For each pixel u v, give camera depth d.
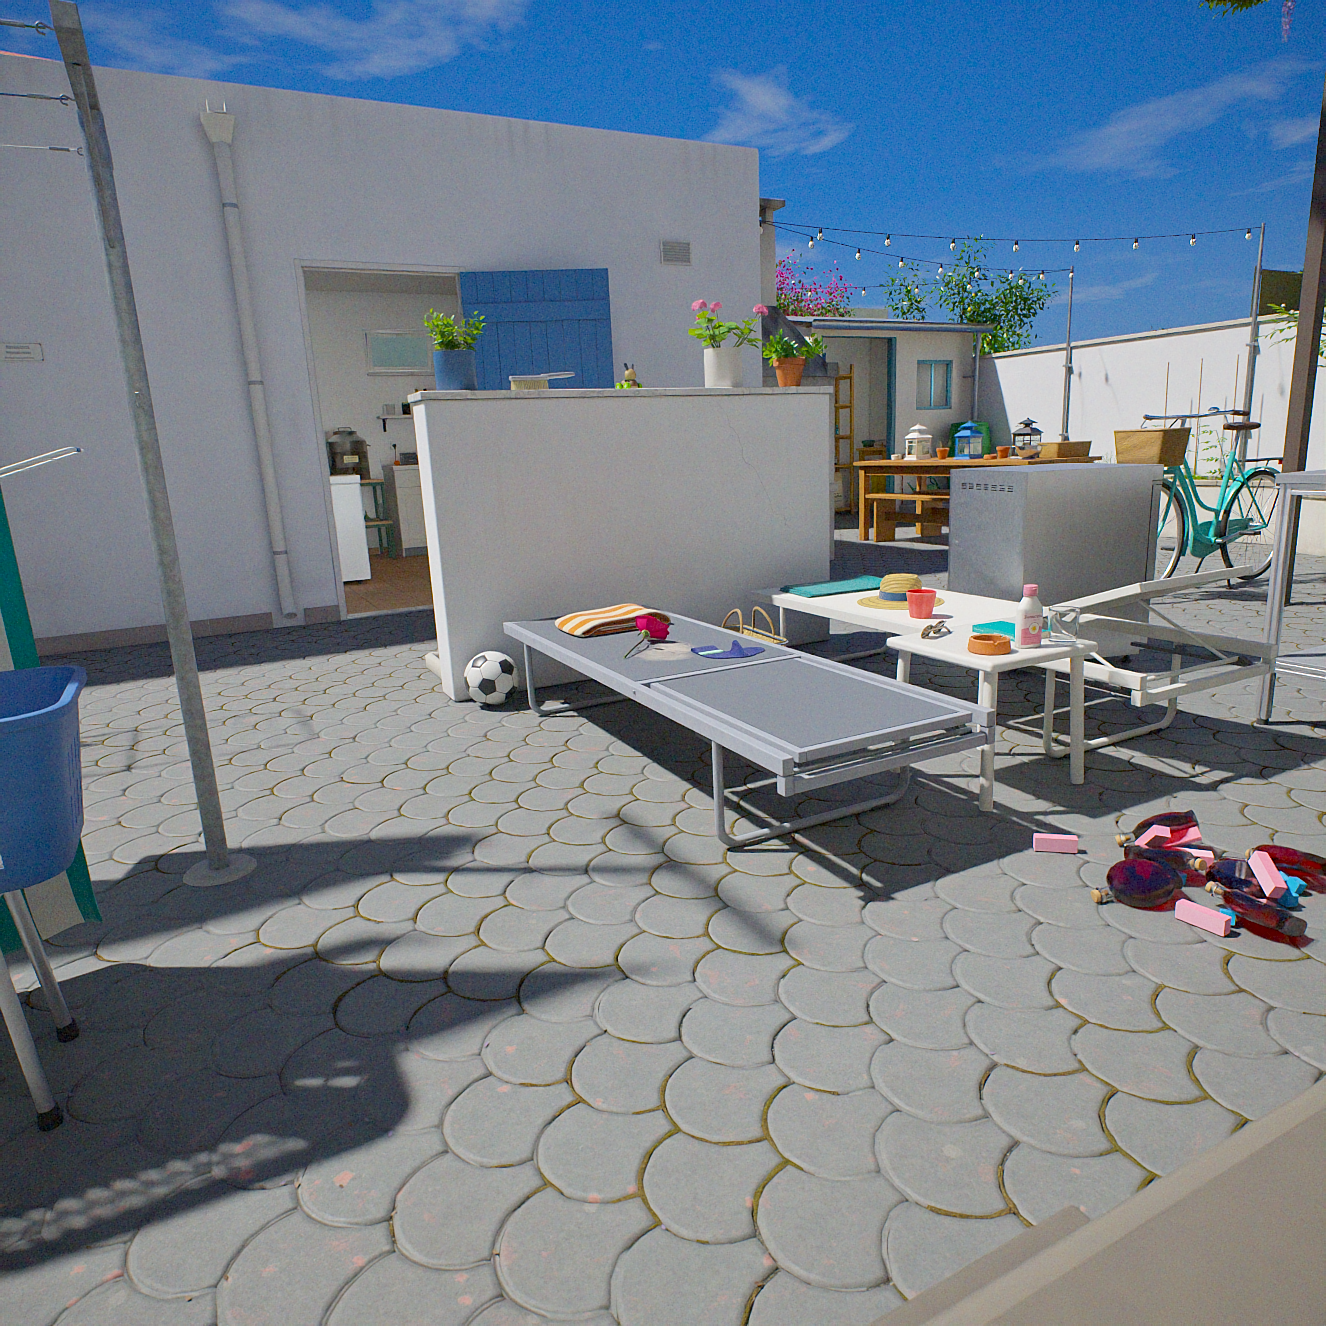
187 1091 1.475
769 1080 1.441
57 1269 1.156
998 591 3.833
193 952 1.896
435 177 5.516
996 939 1.813
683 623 3.420
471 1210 1.218
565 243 5.954
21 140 4.590
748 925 1.906
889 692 2.381
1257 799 2.424
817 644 4.485
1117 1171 1.236
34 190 4.650
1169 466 4.955
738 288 6.594
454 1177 1.275
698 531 4.086
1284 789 2.482
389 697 3.844
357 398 9.244
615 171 6.019
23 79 4.550
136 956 1.890
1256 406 7.927
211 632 5.402
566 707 3.516
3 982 1.354
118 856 2.382
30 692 1.549
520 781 2.796
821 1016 1.595
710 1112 1.377
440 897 2.085
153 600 5.240
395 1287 1.110
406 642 4.967
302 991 1.739
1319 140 4.427
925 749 2.107
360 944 1.898
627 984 1.715
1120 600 3.059
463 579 3.631
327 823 2.540
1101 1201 1.189
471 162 5.595
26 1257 1.176
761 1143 1.312
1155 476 3.677
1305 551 6.729
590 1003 1.662
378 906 2.056
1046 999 1.615
